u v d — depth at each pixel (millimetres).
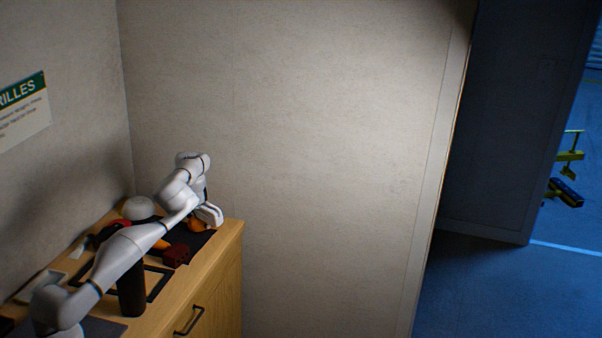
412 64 1892
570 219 3990
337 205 2239
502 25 3110
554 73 3159
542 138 3352
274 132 2155
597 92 5996
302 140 2140
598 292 3364
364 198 2191
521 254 3633
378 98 1981
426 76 1899
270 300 2582
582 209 4104
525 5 3032
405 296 2349
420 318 3118
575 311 3221
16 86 1705
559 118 3256
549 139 3331
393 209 2181
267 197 2309
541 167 3424
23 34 1695
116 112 2218
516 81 3234
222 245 2160
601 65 6536
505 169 3505
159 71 2159
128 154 2360
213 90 2137
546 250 3680
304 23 1921
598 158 4766
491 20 3112
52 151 1923
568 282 3427
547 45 3099
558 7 2994
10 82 1688
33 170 1857
